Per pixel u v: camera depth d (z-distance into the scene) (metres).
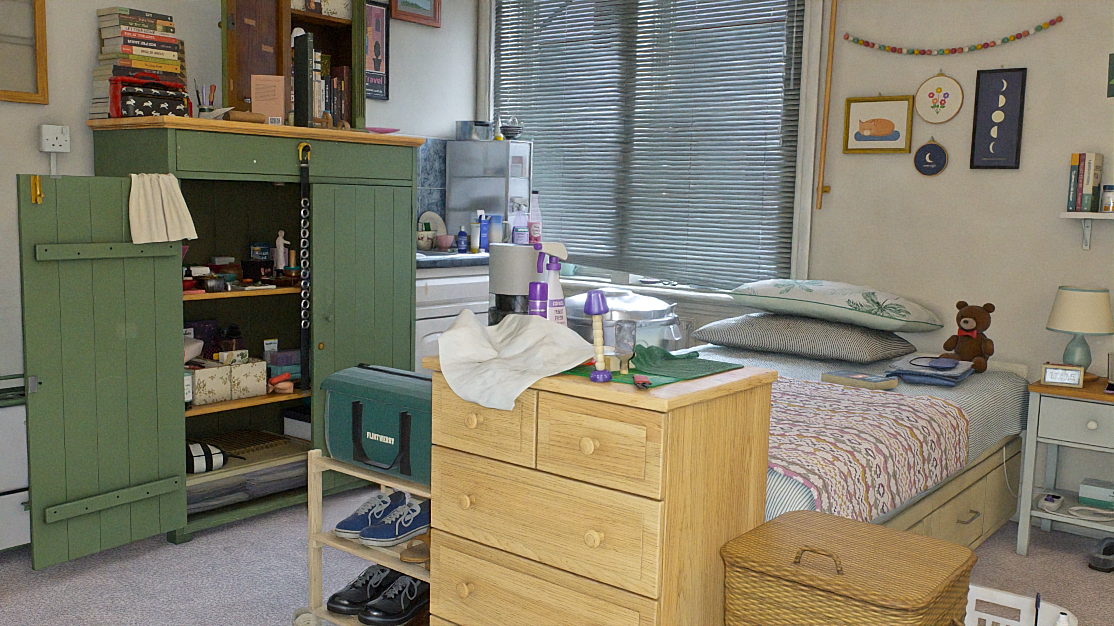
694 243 4.503
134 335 2.989
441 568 2.069
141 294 2.996
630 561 1.760
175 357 3.112
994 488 3.347
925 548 1.758
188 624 2.632
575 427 1.815
